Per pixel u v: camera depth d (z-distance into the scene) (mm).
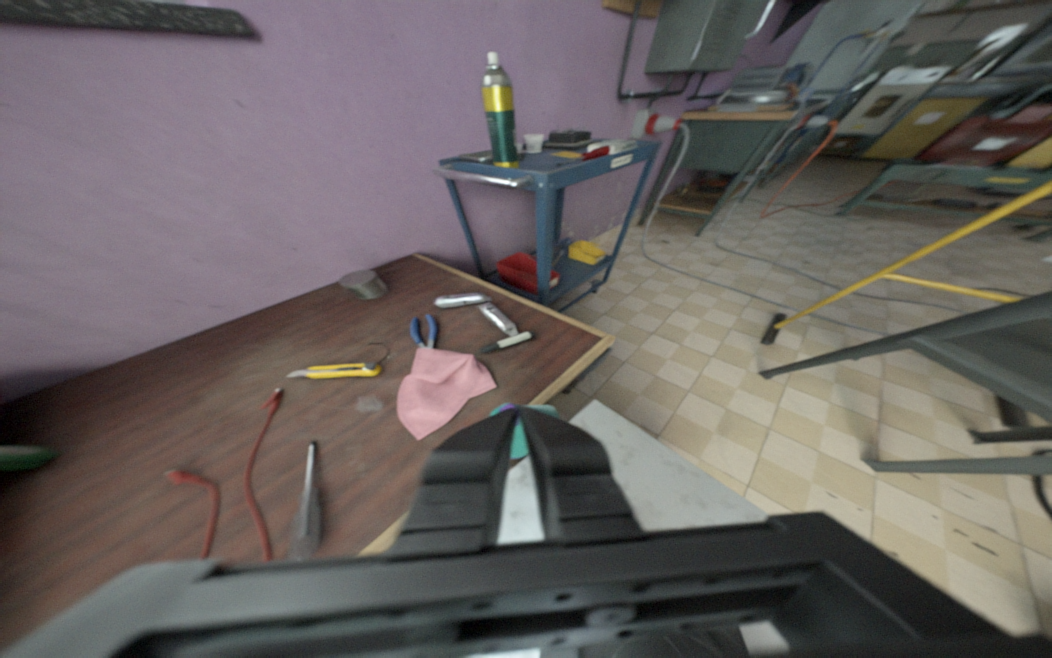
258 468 335
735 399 883
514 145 495
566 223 1308
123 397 427
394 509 296
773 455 747
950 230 1765
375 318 557
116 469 341
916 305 1207
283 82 410
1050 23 2212
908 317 1149
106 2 282
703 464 736
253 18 357
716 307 1250
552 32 642
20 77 285
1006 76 2427
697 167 1540
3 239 339
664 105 1205
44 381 448
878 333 1077
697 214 1724
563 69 729
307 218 551
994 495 657
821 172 2973
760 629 215
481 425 89
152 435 375
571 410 875
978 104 2601
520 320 535
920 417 813
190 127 380
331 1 391
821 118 1441
